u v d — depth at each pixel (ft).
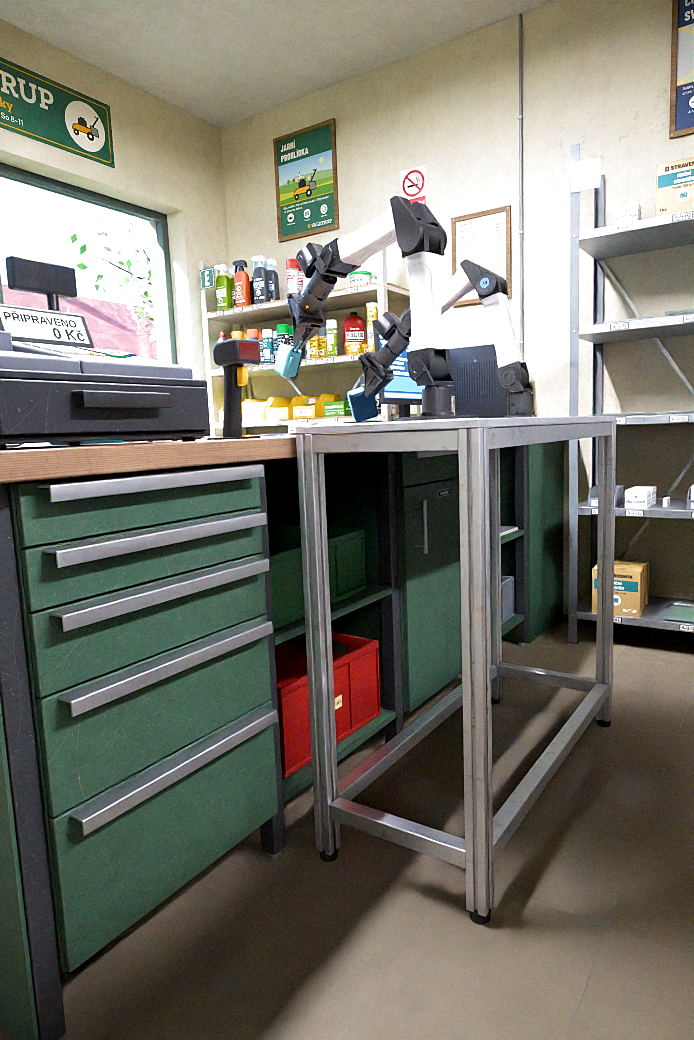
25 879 3.178
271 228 12.778
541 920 4.128
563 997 3.570
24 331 3.911
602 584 6.504
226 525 3.964
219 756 4.153
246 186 12.972
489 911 4.125
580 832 4.996
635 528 9.884
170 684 3.797
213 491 4.017
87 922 3.400
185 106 12.214
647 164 9.177
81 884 3.361
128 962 3.921
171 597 3.632
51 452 3.006
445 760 6.148
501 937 4.004
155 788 3.593
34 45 9.922
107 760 3.461
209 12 9.523
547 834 4.987
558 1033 3.361
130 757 3.583
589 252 9.183
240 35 10.102
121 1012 3.582
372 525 6.208
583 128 9.558
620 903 4.247
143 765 3.659
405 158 11.100
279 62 10.880
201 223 12.814
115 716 3.491
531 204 10.090
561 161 9.778
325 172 11.933
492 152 10.306
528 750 6.276
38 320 4.014
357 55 10.762
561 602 10.519
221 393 13.445
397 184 11.239
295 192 12.336
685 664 8.305
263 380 13.374
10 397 2.919
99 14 9.474
